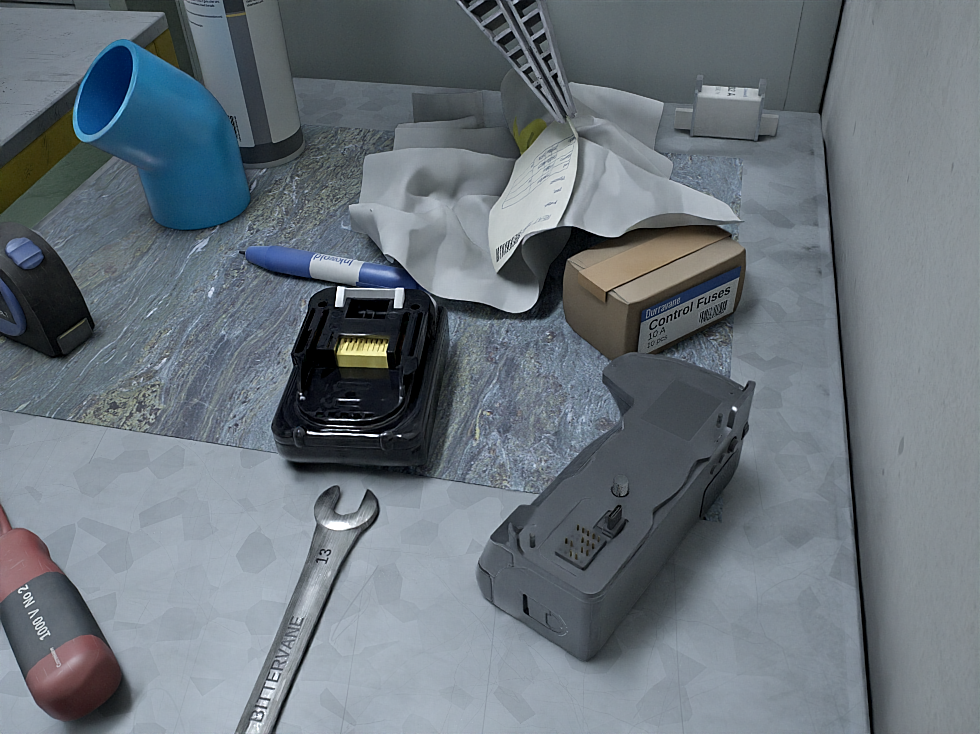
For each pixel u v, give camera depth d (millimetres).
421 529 423
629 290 482
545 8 516
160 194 612
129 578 407
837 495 431
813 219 615
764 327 528
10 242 496
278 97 667
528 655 372
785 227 608
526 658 371
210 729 352
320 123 750
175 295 570
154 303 565
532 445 461
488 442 464
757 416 473
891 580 367
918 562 333
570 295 515
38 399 500
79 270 595
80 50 830
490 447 461
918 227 397
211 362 519
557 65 513
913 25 461
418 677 366
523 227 535
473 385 497
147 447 470
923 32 436
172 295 571
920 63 434
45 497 446
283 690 358
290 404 449
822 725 345
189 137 586
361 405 438
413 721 352
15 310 504
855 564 401
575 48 799
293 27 848
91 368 519
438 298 559
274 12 638
